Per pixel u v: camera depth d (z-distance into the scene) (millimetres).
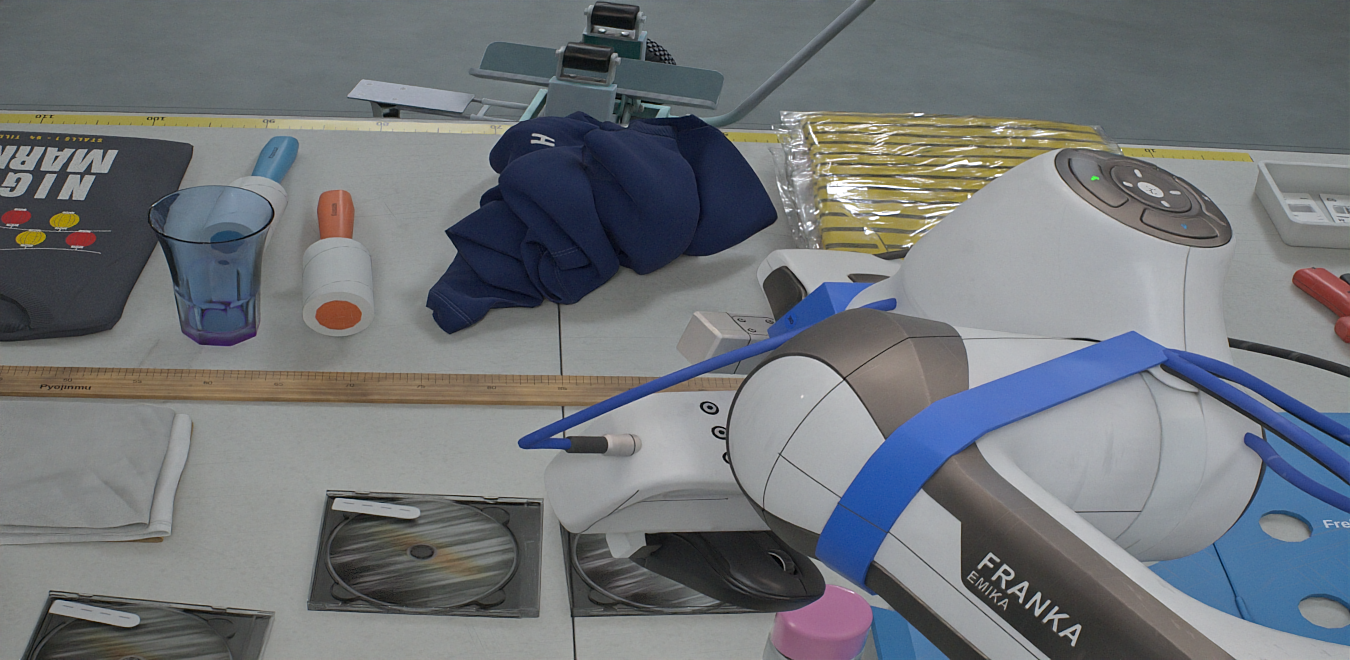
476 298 1470
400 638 1179
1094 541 518
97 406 1318
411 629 1187
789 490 579
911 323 590
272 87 3301
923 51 3666
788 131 1789
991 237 655
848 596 991
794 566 836
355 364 1417
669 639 1203
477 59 3460
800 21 3727
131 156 1613
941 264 673
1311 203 1764
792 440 577
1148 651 480
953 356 578
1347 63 3835
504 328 1476
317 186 1627
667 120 1578
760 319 812
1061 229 635
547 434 707
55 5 3506
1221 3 4029
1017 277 649
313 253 1466
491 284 1483
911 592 546
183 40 3425
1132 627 486
